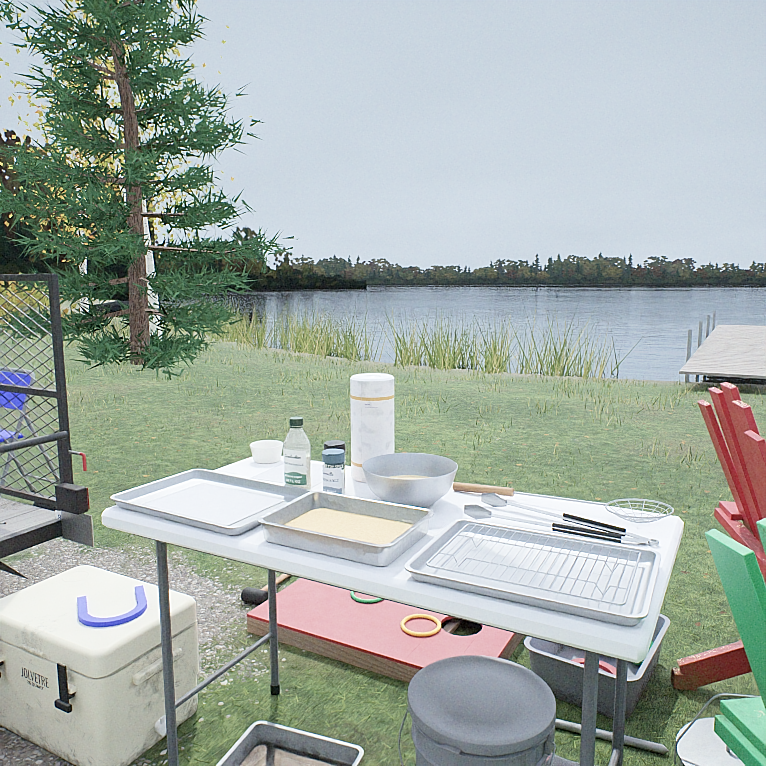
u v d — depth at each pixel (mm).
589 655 1163
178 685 1907
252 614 2445
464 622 2520
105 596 1968
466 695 1473
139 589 1980
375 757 1811
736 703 1112
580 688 2000
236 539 1402
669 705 2025
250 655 2305
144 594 1948
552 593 1149
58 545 3269
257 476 1848
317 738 1815
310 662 2261
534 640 2140
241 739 1811
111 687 1698
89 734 1711
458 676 1543
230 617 2565
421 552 1269
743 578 913
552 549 1335
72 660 1704
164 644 1665
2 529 2311
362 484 1773
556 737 1885
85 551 3195
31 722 1846
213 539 1421
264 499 1642
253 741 1852
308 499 1538
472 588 1148
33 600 1945
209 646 2360
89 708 1695
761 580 895
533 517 1523
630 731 1910
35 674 1792
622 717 1527
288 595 2591
